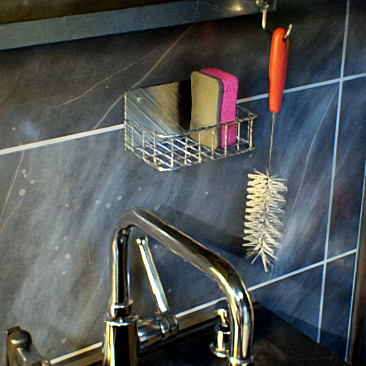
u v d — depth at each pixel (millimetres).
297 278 1368
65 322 1120
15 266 1046
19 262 1047
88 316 1140
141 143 1091
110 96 1045
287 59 1094
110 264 1024
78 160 1049
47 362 953
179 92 1100
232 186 1216
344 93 1289
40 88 985
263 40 1160
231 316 830
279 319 1266
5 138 980
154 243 1166
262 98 1195
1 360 1080
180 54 1086
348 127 1320
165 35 1063
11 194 1009
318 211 1344
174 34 1070
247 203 1245
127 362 1062
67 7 971
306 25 1197
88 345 1157
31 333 1094
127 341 1050
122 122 1068
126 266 1025
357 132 1337
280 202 1178
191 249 871
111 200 1099
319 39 1221
